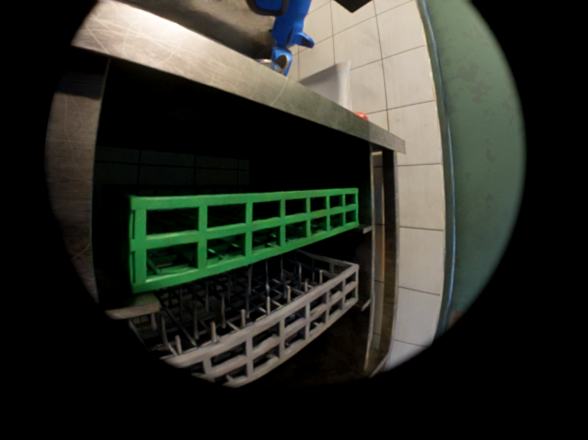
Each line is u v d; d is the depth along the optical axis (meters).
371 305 0.518
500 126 0.555
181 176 0.778
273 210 0.740
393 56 0.713
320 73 0.487
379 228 0.696
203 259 0.239
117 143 0.558
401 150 0.614
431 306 0.549
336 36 0.891
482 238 0.560
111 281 0.200
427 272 0.576
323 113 0.314
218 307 0.824
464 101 0.635
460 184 0.626
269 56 0.969
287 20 0.551
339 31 0.882
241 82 0.209
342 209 0.478
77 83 0.129
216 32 0.875
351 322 0.543
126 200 0.209
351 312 0.548
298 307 0.347
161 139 0.504
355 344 0.523
